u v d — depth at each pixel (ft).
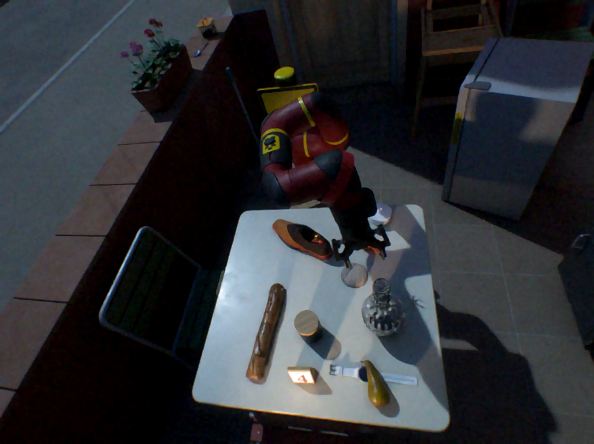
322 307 3.985
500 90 5.045
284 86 4.478
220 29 8.371
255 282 4.398
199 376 3.815
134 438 5.316
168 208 6.180
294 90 4.470
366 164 8.592
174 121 6.267
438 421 3.075
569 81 4.833
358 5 8.951
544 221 6.587
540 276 5.979
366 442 5.085
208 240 7.530
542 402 4.906
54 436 4.057
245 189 9.032
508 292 5.936
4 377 3.717
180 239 6.526
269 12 8.603
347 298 3.983
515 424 4.823
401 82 9.531
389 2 8.735
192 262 5.853
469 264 6.401
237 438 5.502
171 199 6.268
